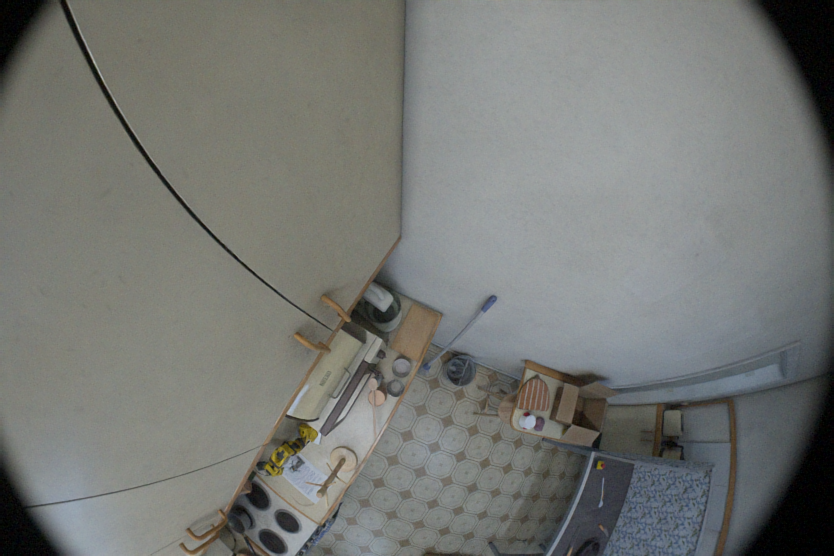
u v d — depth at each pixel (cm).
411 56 18.8
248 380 19.3
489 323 83.0
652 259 17.9
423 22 12.9
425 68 20.1
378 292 72.2
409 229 58.7
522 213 34.2
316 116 14.9
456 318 97.6
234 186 11.2
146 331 5.7
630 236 20.0
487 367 157.6
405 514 74.3
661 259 16.0
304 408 42.5
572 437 51.3
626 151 12.2
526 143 23.0
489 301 64.1
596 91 9.7
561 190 25.2
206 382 12.1
